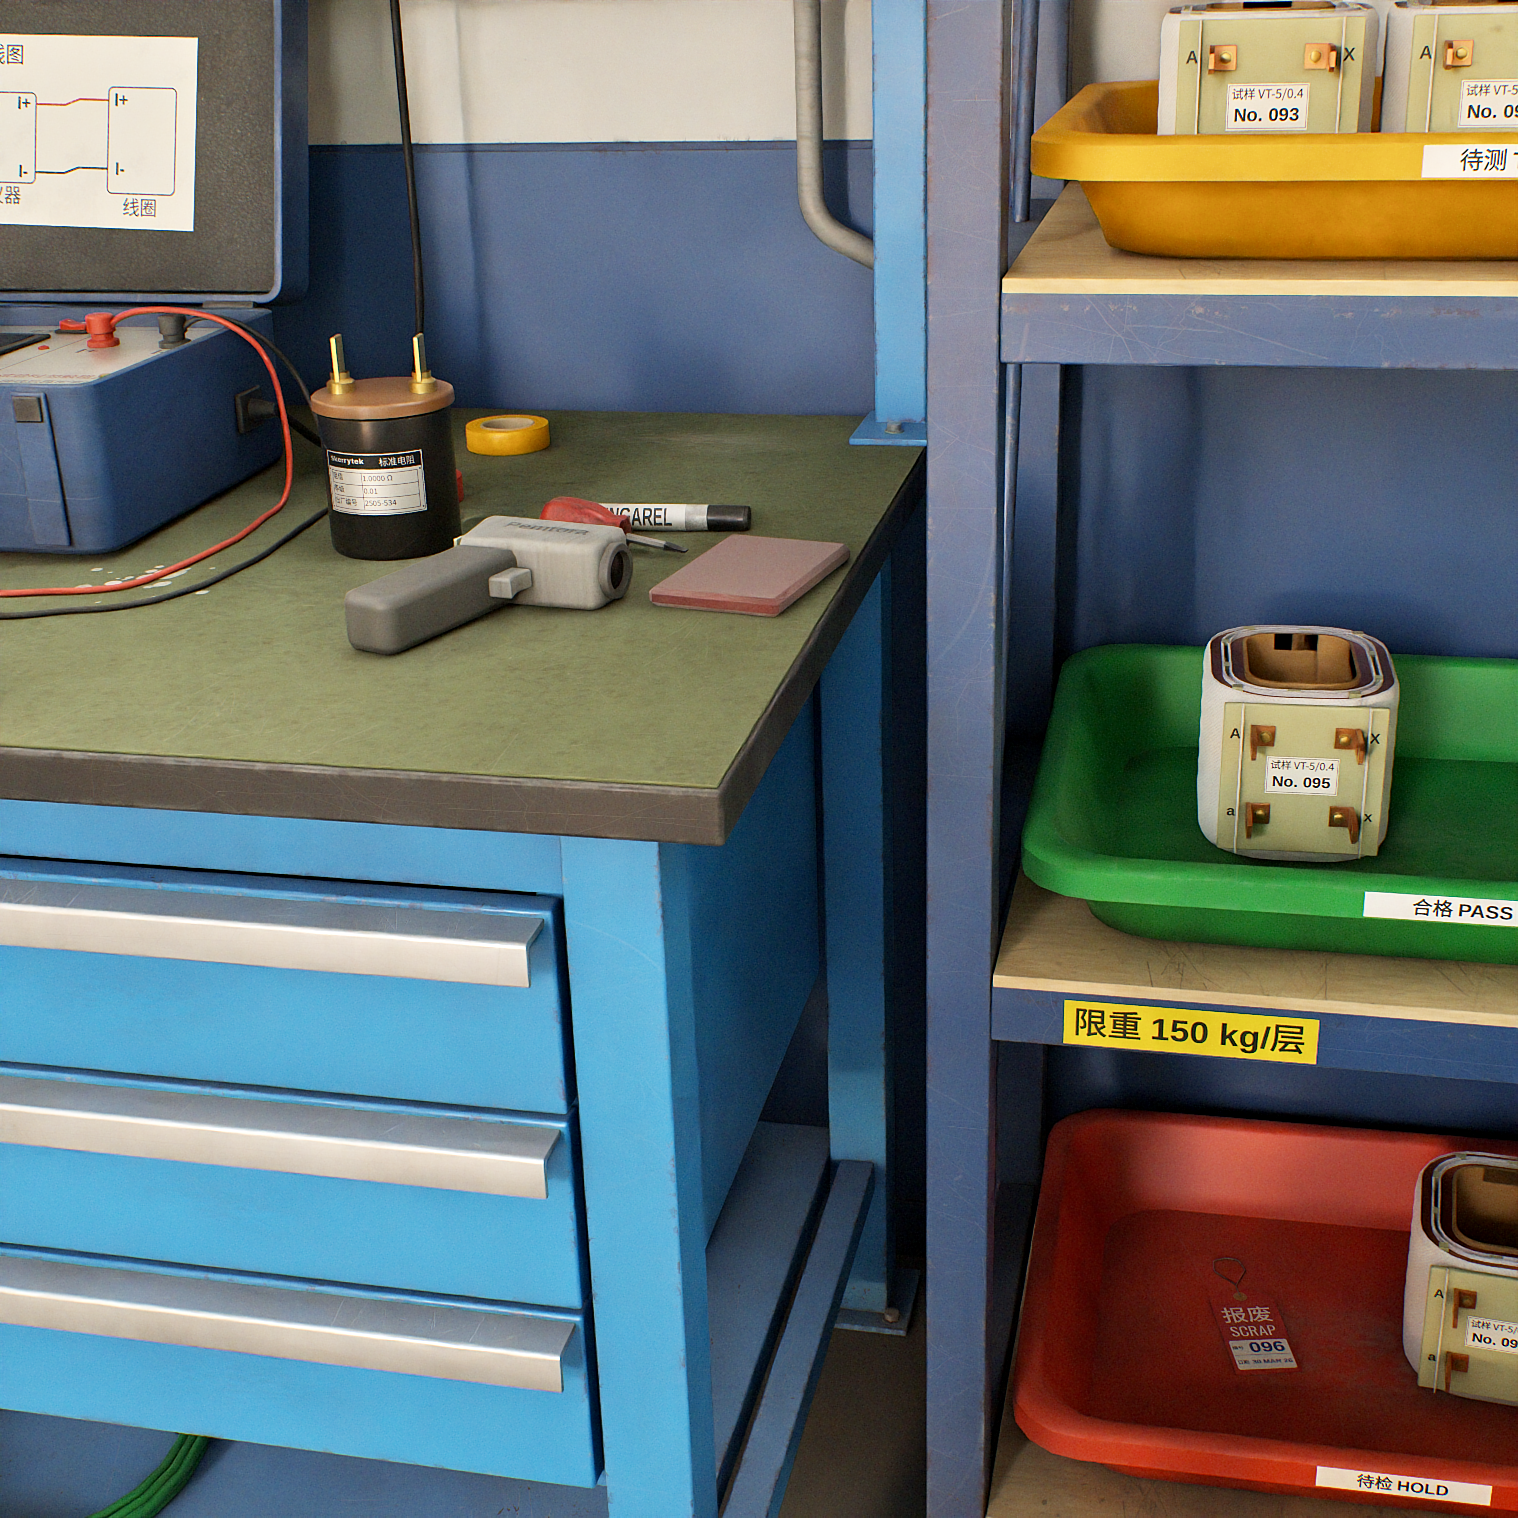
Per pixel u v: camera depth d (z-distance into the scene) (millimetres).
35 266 1570
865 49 1528
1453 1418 1479
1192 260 1133
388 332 1693
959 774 1208
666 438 1556
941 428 1133
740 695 1030
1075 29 1491
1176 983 1235
